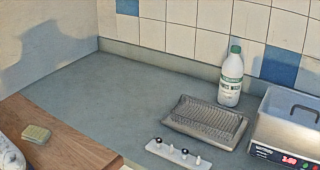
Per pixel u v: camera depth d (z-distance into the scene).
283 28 0.870
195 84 1.121
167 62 1.222
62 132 0.820
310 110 0.590
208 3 0.995
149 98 1.018
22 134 0.767
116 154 0.746
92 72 1.204
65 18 1.180
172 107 0.968
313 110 0.586
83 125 0.859
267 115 0.645
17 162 0.538
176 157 0.727
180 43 1.151
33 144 0.754
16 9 0.912
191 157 0.727
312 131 0.582
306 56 0.860
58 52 1.208
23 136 0.769
